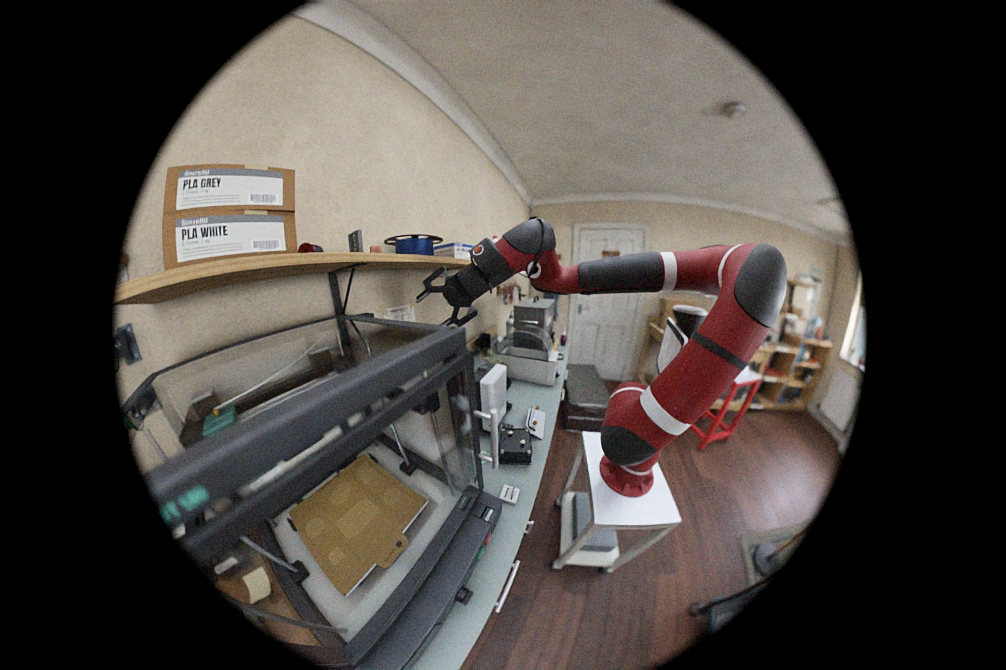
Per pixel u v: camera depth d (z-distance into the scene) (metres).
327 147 0.334
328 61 0.194
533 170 1.410
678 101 0.398
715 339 0.185
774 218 0.816
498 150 1.119
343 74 0.254
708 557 0.371
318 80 0.212
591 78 0.452
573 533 0.650
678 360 0.242
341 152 0.374
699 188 1.093
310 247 0.316
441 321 0.940
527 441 0.488
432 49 0.342
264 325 0.309
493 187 1.253
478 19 0.228
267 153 0.213
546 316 0.902
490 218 1.275
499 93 0.612
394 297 0.667
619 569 0.534
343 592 0.109
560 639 0.279
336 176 0.388
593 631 0.279
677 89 0.335
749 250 0.144
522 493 0.385
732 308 0.164
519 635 0.324
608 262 0.369
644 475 0.439
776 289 0.114
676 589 0.313
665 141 0.720
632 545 0.633
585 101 0.603
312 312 0.416
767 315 0.128
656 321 1.863
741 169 0.595
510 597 0.503
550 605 0.445
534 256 0.360
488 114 0.765
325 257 0.274
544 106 0.685
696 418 0.214
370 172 0.476
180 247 0.076
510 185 1.542
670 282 0.306
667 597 0.298
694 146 0.648
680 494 0.813
